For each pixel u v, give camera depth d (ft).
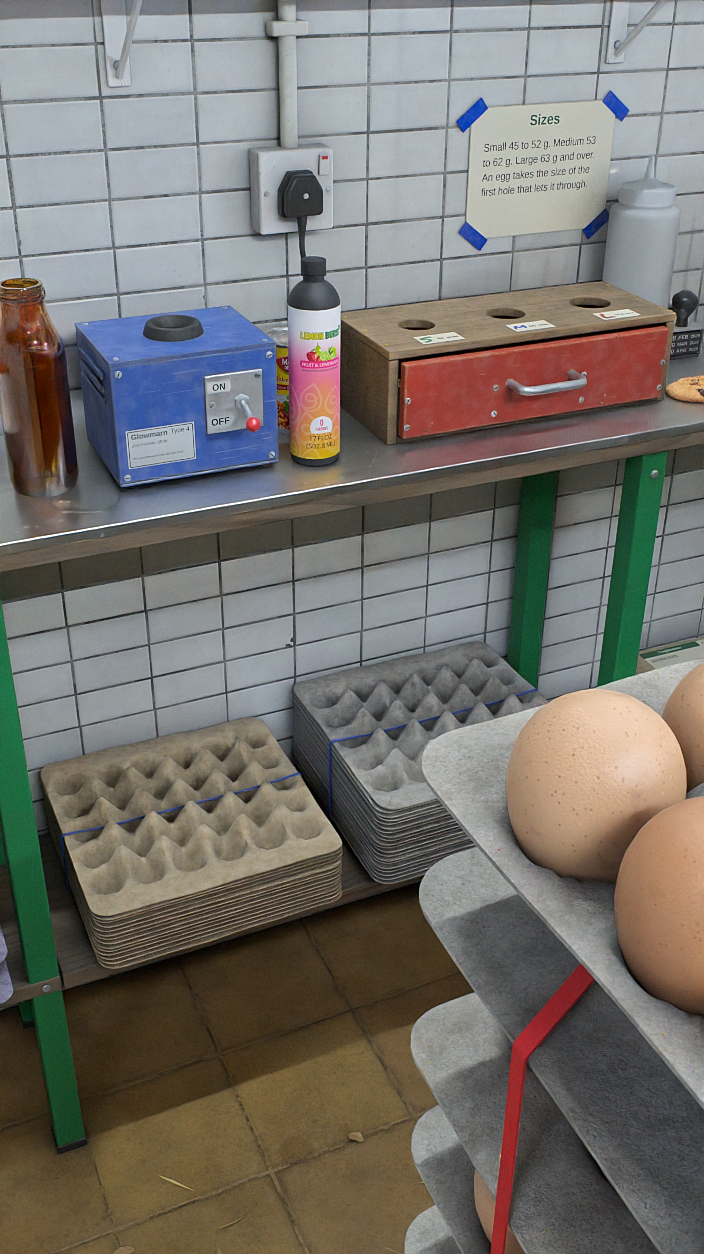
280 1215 4.944
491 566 5.796
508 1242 1.312
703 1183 0.977
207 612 5.271
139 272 4.470
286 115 4.358
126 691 5.290
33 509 3.985
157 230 4.426
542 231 5.063
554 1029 1.110
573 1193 1.210
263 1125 5.305
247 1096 5.433
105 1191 5.030
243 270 4.627
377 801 4.884
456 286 5.027
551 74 4.764
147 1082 5.493
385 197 4.722
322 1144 5.227
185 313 4.336
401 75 4.526
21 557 3.822
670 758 1.005
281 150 4.374
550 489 5.523
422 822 4.966
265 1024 5.780
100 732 5.334
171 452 4.096
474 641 5.949
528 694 5.583
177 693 5.403
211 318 4.287
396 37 4.453
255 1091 5.456
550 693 6.356
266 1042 5.689
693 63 4.993
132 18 3.822
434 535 5.574
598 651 6.356
